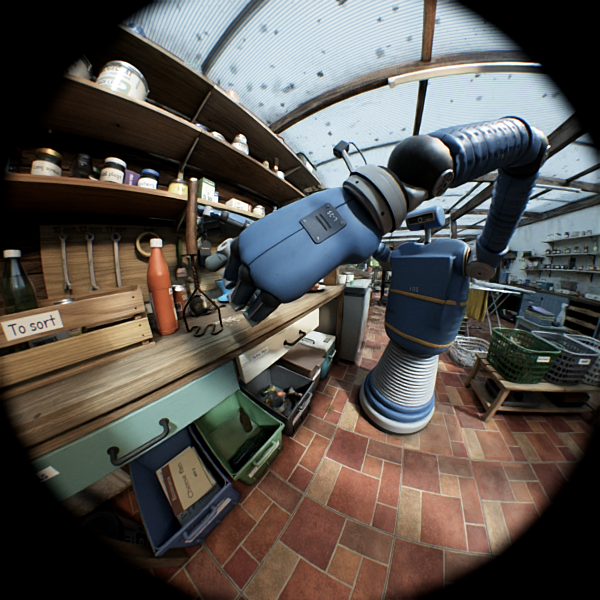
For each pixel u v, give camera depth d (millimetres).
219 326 346
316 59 274
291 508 277
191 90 211
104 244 235
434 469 319
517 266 1577
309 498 322
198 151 371
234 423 678
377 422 658
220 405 663
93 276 207
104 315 127
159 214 363
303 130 816
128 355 161
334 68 319
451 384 832
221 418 653
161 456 303
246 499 292
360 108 578
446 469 291
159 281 244
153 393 153
